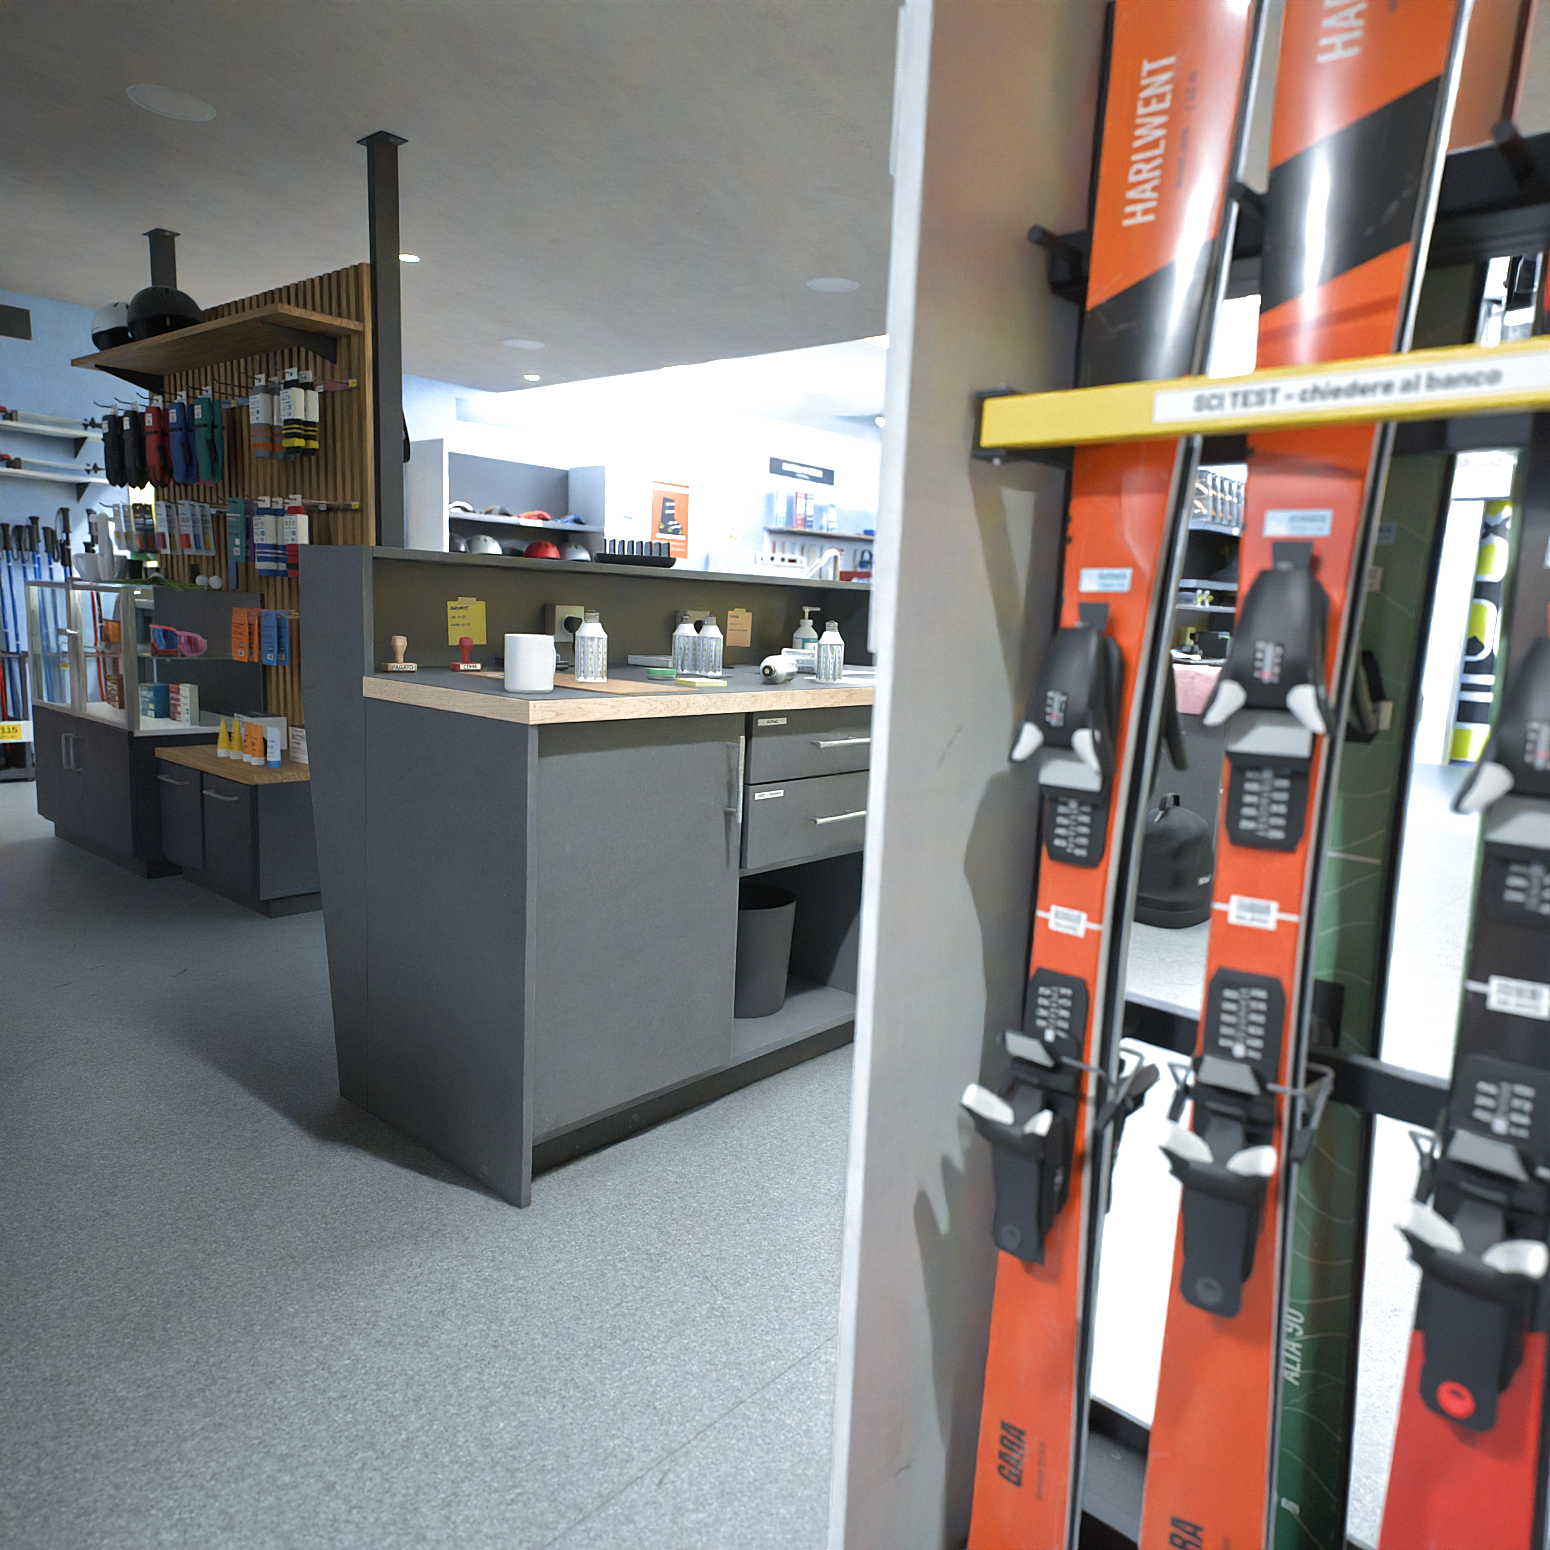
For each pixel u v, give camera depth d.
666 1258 1.818
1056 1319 1.060
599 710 1.915
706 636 2.574
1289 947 0.897
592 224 4.150
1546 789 0.743
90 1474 1.358
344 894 2.269
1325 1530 1.206
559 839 1.927
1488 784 0.761
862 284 4.745
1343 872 1.090
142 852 3.912
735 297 5.031
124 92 3.276
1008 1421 1.104
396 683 2.067
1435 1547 0.863
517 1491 1.346
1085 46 1.065
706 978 2.247
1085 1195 1.039
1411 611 1.024
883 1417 1.117
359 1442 1.414
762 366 7.619
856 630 3.350
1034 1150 0.973
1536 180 0.816
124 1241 1.818
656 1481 1.368
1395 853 1.079
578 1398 1.500
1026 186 1.024
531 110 3.216
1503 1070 0.805
